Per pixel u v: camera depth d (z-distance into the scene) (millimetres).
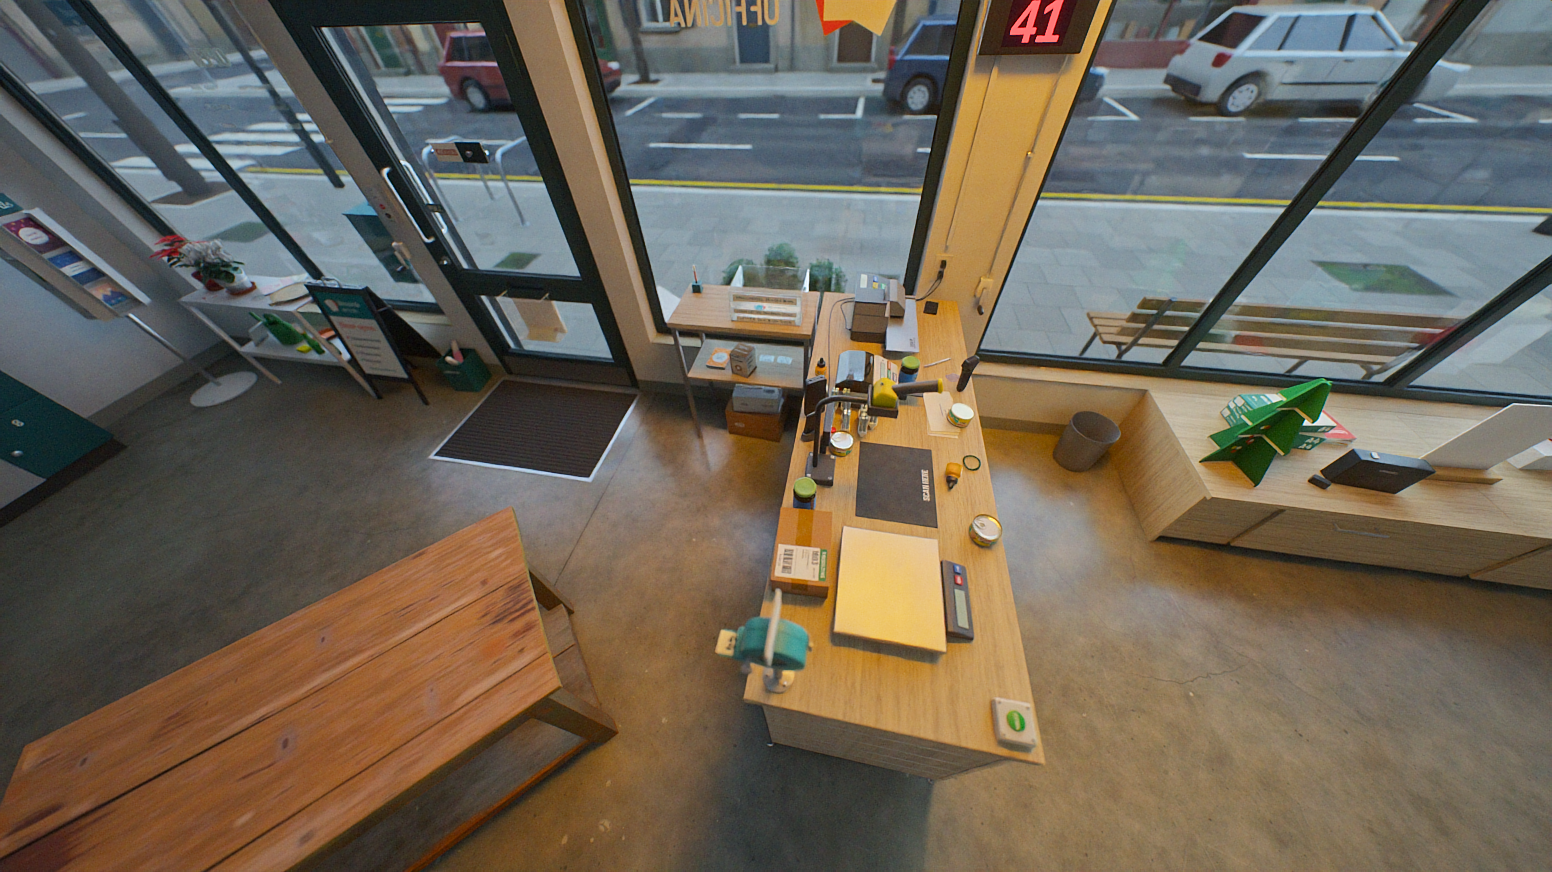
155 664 2026
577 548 2363
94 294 2716
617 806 1628
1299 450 2089
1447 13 1387
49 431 2671
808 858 1517
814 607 1183
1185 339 2309
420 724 1170
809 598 1200
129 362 3224
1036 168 1773
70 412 2737
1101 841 1522
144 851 1015
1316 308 2277
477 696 1212
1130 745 1702
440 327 3149
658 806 1624
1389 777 1612
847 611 1127
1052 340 3483
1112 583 2137
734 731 1775
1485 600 2026
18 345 2784
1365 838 1506
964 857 1506
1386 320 2256
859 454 1541
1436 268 4036
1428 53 1432
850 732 1186
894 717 1006
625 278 2540
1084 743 1711
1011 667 1068
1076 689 1837
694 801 1630
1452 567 2004
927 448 1552
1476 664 1851
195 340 3537
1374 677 1831
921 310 2157
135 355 3247
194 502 2660
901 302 1980
